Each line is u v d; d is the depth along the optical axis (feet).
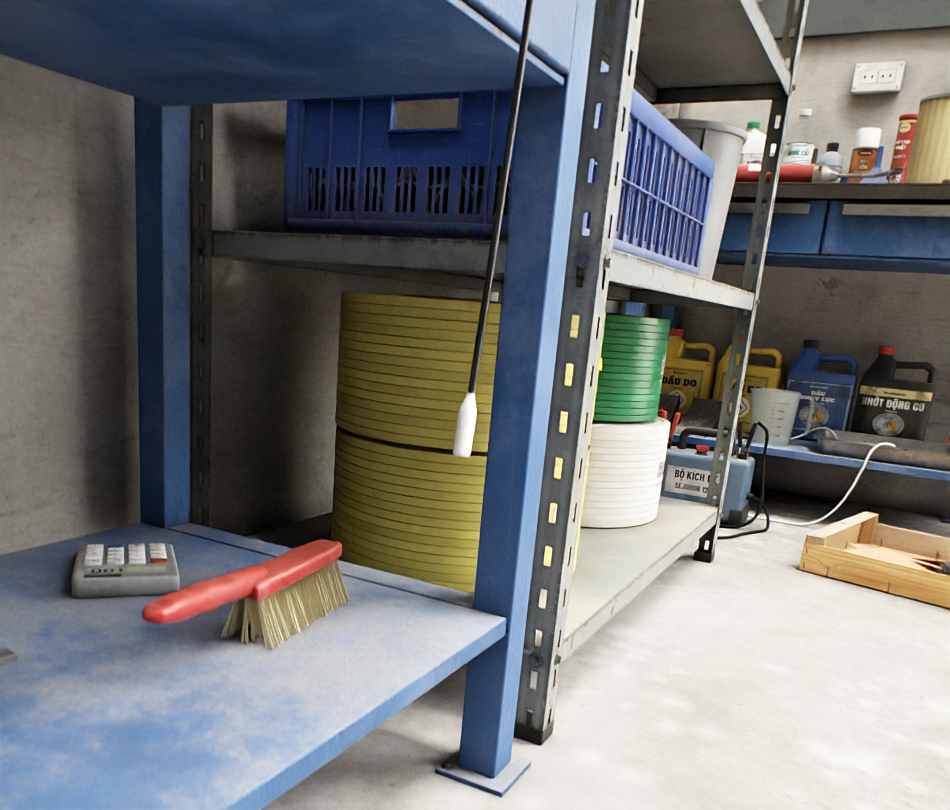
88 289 3.334
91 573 2.716
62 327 3.265
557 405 2.951
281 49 2.244
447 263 3.060
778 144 5.337
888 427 7.778
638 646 4.320
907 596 5.484
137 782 1.711
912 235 6.591
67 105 3.106
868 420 7.858
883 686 4.064
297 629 2.559
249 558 3.201
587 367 2.877
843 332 8.359
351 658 2.383
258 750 1.867
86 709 1.985
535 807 2.840
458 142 3.207
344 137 3.441
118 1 1.963
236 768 1.790
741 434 7.026
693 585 5.410
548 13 2.167
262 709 2.051
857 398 7.932
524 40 1.807
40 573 2.862
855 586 5.671
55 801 1.628
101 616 2.539
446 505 3.589
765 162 5.392
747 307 5.346
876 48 7.784
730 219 7.203
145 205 3.226
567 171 2.487
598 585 3.965
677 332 8.562
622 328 4.808
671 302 5.831
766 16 8.107
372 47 2.162
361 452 3.736
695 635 4.538
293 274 4.392
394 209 3.396
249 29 2.094
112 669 2.199
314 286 4.561
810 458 7.275
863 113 7.929
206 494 3.856
